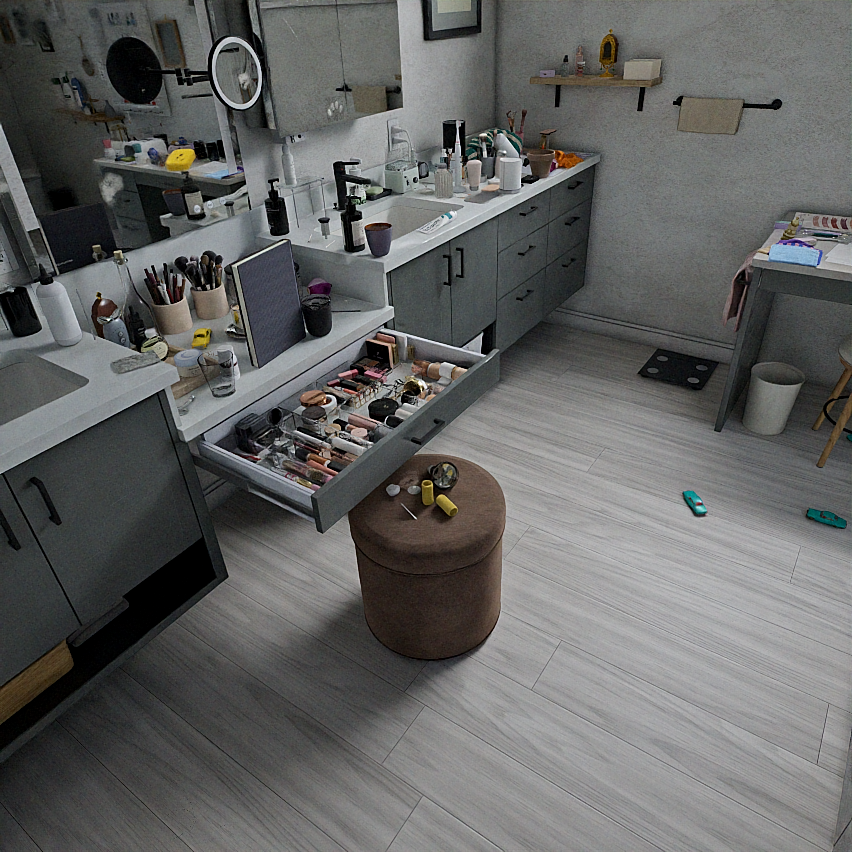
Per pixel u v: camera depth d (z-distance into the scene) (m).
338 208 2.413
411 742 1.633
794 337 2.946
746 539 2.173
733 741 1.599
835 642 1.823
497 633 1.899
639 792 1.508
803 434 2.655
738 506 2.310
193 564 1.798
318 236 2.166
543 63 2.999
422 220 2.549
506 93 3.166
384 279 1.985
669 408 2.861
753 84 2.577
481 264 2.454
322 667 1.828
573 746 1.606
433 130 2.871
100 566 1.436
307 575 2.123
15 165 1.534
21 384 1.579
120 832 1.484
